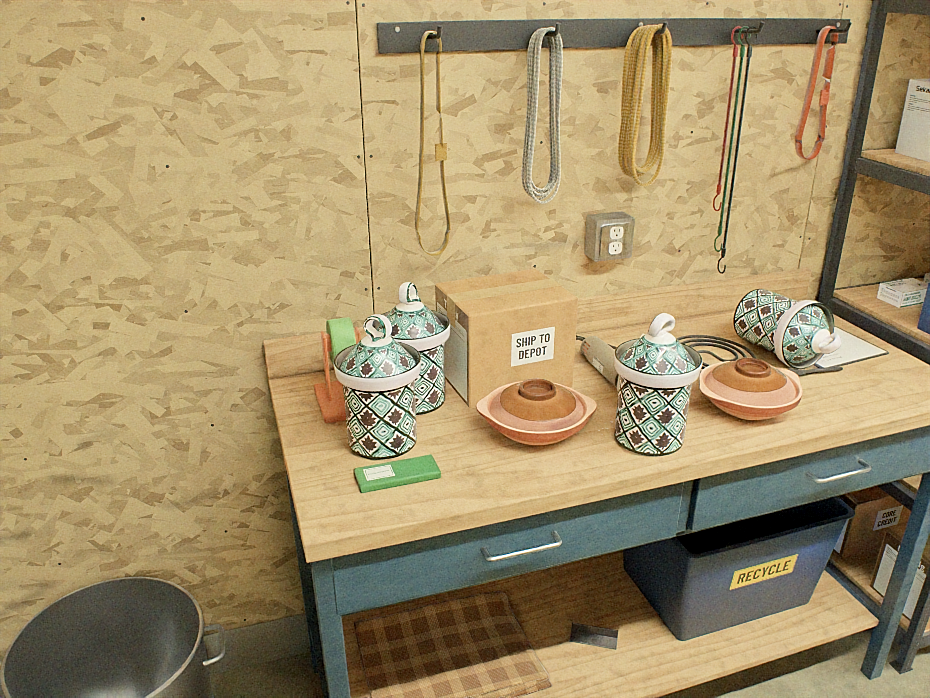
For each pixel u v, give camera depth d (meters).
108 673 1.931
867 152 2.003
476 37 1.612
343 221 1.701
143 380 1.705
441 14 1.583
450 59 1.628
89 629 1.864
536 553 1.452
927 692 2.023
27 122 1.425
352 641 1.968
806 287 2.166
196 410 1.775
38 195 1.483
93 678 1.905
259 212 1.635
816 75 1.850
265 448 1.872
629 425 1.461
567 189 1.840
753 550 1.849
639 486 1.425
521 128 1.741
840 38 1.888
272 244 1.672
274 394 1.701
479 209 1.791
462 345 1.609
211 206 1.598
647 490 1.476
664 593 1.969
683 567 1.832
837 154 2.049
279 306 1.735
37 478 1.719
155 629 1.922
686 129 1.874
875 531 2.339
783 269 2.153
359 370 1.395
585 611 2.059
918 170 1.852
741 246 2.073
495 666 1.867
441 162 1.659
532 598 2.105
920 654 2.143
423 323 1.550
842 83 1.961
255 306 1.717
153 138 1.508
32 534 1.771
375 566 1.343
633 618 2.033
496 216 1.811
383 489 1.381
